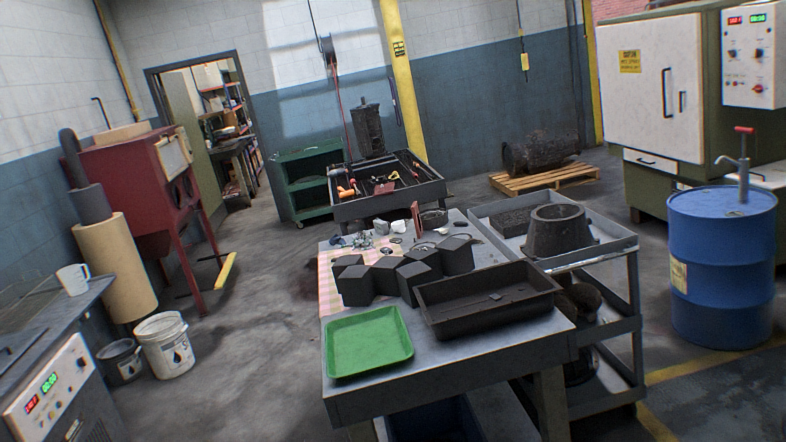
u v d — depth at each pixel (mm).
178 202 4861
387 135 6282
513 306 1510
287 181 6135
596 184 5301
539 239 2031
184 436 2755
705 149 3052
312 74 5936
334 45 5885
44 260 3216
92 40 4749
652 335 2755
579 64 6405
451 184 6436
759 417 2089
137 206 3857
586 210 2297
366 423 1482
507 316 1520
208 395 3084
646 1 13187
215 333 3854
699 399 2254
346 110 6116
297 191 6294
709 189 2685
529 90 6416
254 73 5828
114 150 3718
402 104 5755
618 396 2140
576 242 2000
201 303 4164
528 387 2283
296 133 6095
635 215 4172
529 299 1512
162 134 4186
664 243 3740
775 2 2503
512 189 5317
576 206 2074
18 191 3121
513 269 1746
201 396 3089
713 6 2797
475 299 1713
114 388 3382
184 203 4322
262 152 6082
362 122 4622
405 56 5592
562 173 5489
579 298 2161
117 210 3841
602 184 5262
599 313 2224
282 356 3342
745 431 2040
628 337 2783
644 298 3112
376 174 4196
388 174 4199
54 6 4154
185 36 5601
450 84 6231
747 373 2339
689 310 2579
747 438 2006
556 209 2146
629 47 3483
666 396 2314
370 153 4720
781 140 3124
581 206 2053
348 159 6286
